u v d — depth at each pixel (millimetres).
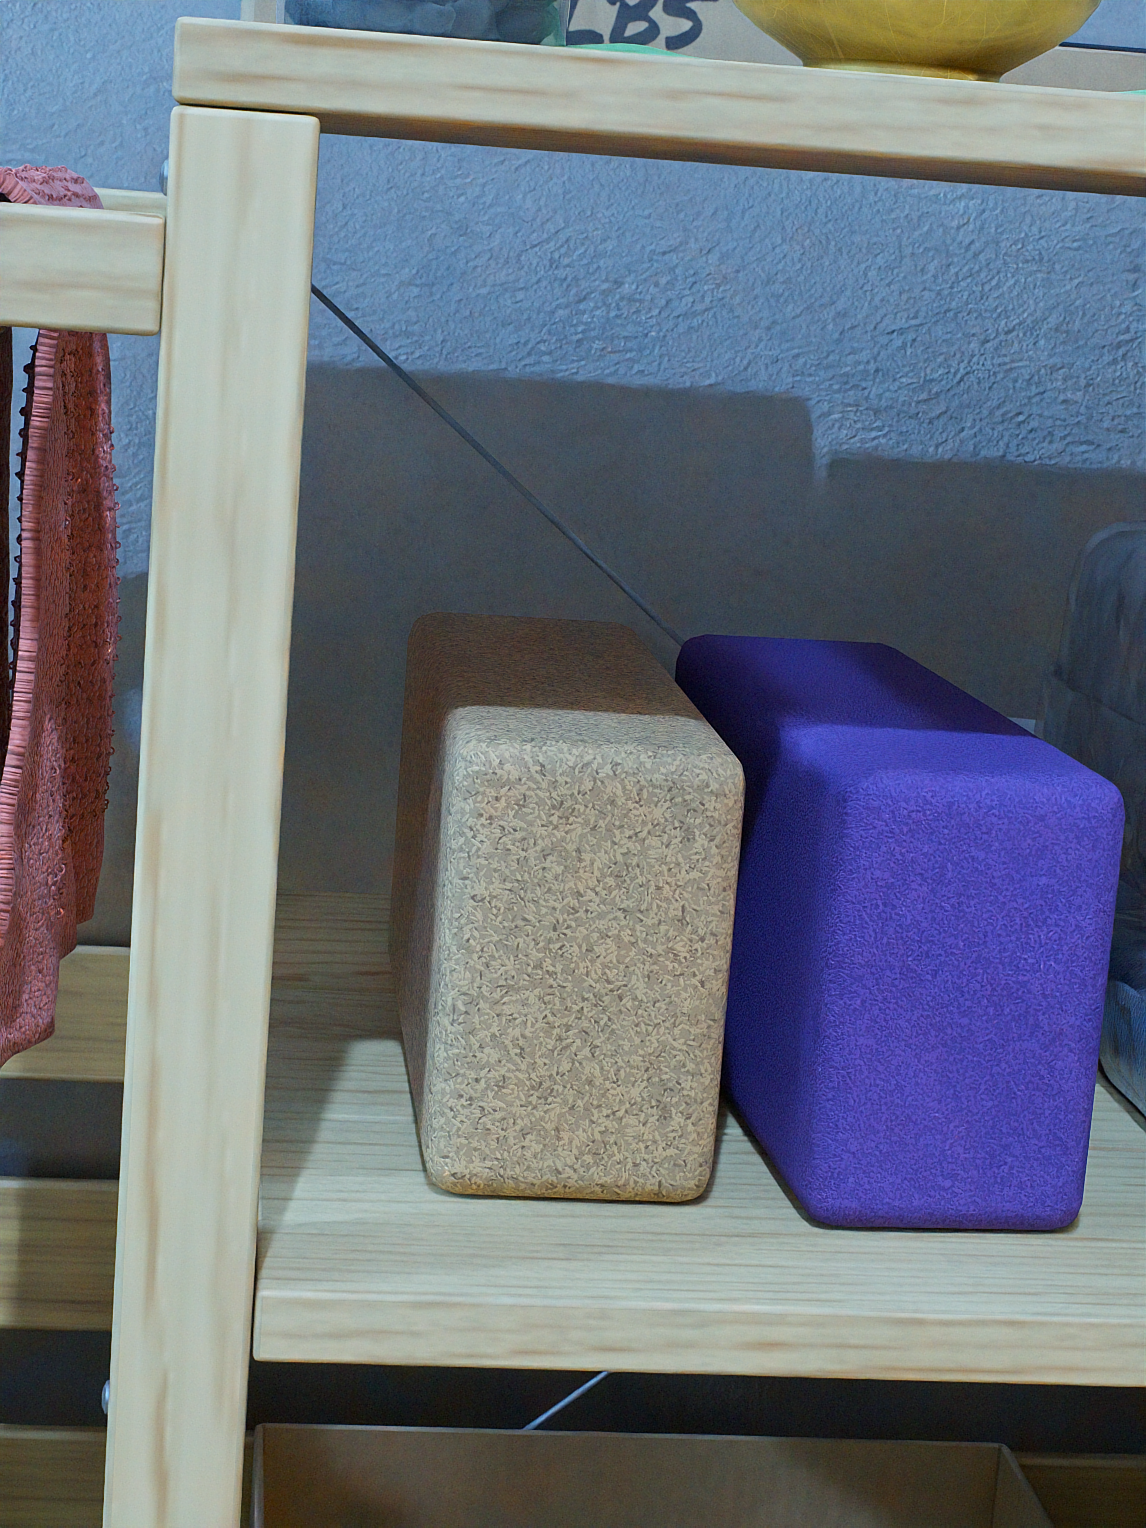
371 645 1228
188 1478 705
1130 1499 1263
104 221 647
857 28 686
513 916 754
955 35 684
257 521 663
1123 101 665
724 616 1241
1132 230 1227
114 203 1015
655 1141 769
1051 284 1228
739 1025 846
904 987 754
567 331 1211
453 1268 722
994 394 1235
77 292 649
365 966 989
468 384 1211
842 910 750
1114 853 757
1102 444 1243
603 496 1226
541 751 749
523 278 1205
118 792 1229
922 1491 1145
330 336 1202
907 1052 757
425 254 1199
